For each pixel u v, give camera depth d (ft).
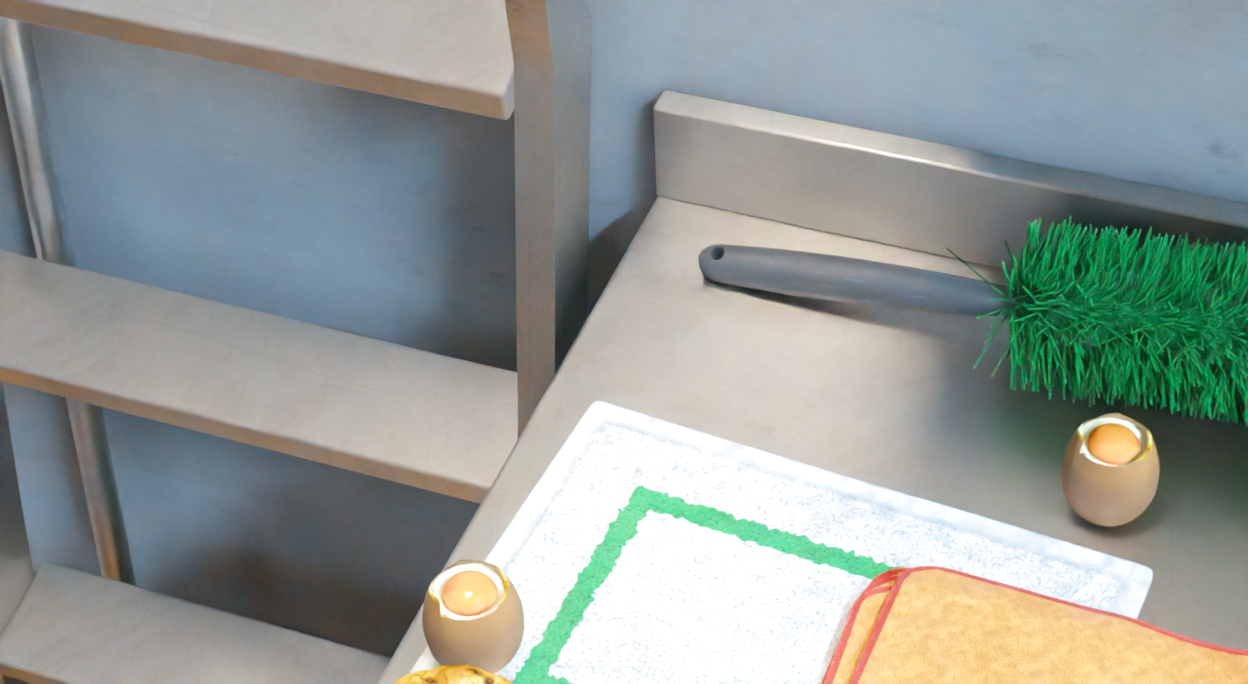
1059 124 3.758
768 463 3.583
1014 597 3.337
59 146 4.677
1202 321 3.543
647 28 3.935
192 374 4.391
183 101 4.461
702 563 3.434
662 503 3.527
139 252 4.804
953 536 3.457
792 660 3.291
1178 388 3.563
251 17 3.872
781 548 3.451
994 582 3.371
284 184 4.512
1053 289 3.649
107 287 4.545
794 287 3.834
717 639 3.324
